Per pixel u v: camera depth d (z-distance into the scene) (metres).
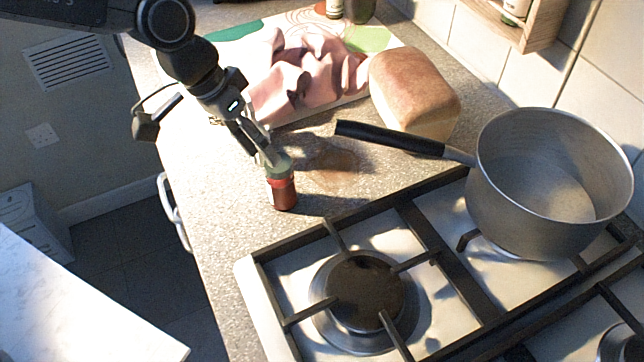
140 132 0.455
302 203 0.642
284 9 0.983
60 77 1.307
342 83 0.771
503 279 0.552
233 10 0.986
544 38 0.614
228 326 0.529
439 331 0.513
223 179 0.675
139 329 0.713
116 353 0.688
